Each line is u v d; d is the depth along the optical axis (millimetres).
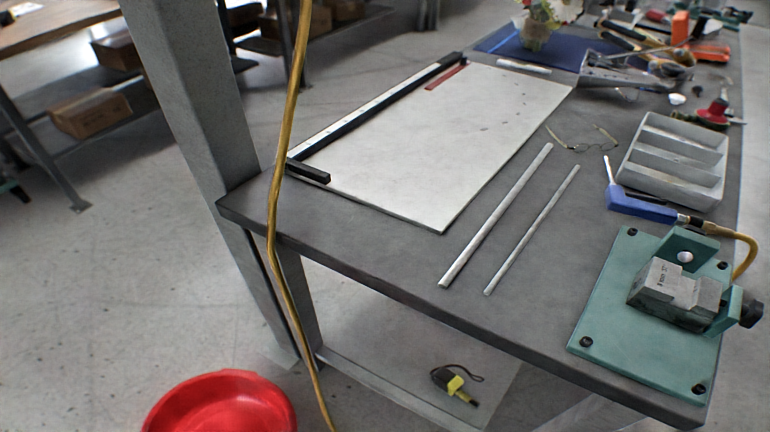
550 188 684
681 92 978
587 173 717
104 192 1860
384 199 640
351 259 563
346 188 657
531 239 598
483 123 811
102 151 2099
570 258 573
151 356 1284
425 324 1209
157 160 2044
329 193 662
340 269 577
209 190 691
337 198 653
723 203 669
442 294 524
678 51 986
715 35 1294
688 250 518
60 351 1274
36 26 1313
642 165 732
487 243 590
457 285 535
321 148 732
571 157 751
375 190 655
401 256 568
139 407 1159
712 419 1154
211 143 587
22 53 3191
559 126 829
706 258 511
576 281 543
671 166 704
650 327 479
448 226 613
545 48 1133
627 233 594
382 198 642
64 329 1336
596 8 1348
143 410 1154
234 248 837
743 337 1367
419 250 577
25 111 2076
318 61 2942
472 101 875
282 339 1200
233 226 752
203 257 1593
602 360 449
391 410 1188
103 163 2022
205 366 1268
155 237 1662
